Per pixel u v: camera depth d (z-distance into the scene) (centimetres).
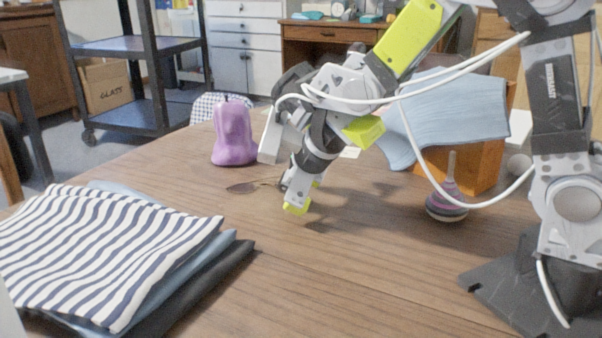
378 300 46.3
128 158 82.8
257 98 381.9
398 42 42.7
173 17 387.0
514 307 43.6
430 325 42.9
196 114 216.2
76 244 52.3
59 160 268.9
